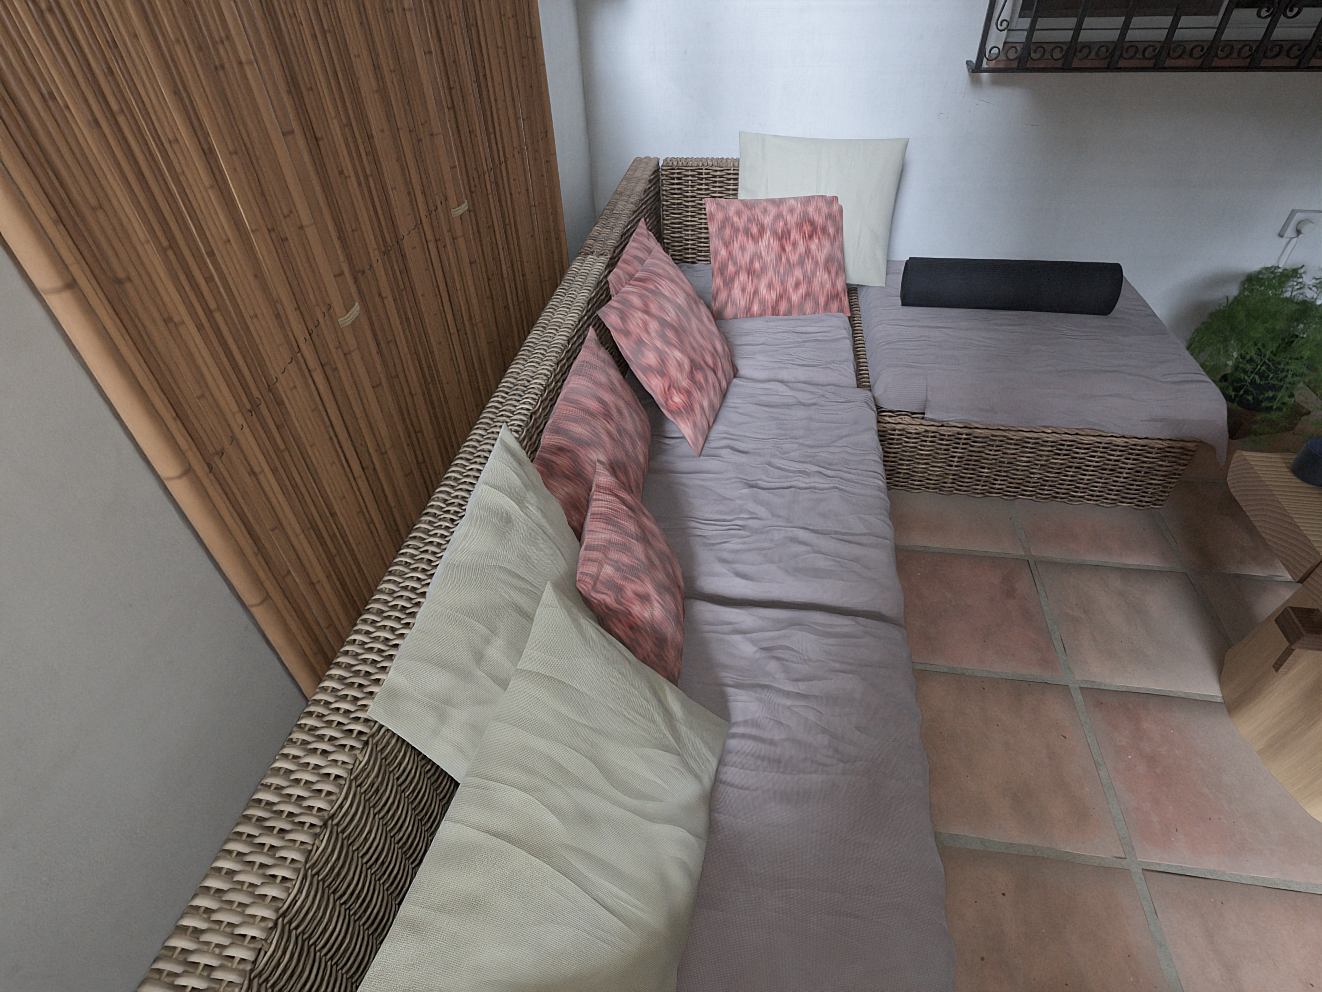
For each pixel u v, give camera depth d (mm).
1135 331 2038
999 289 2084
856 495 1544
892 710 1137
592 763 817
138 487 778
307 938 701
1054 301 2069
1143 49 1994
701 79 2326
